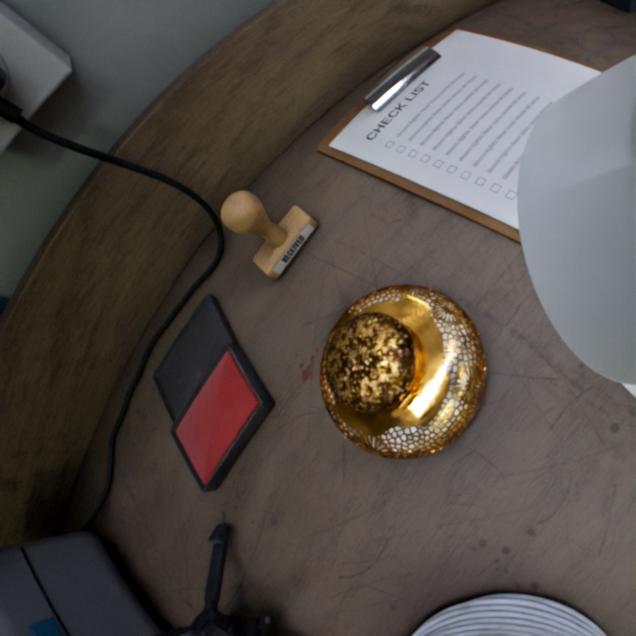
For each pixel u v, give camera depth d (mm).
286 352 211
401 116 256
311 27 178
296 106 221
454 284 237
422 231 242
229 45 133
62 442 124
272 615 167
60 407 118
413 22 254
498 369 230
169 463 174
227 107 164
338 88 246
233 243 219
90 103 78
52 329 101
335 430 206
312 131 248
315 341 216
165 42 100
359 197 241
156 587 145
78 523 132
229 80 151
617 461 227
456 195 246
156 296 188
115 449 161
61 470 124
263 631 143
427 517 204
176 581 152
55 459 118
